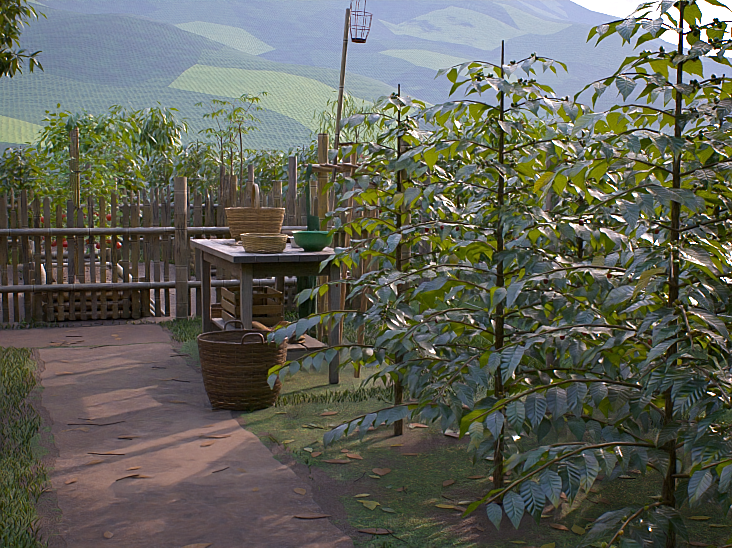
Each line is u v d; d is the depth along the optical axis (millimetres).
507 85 3757
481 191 3915
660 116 4272
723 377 2666
